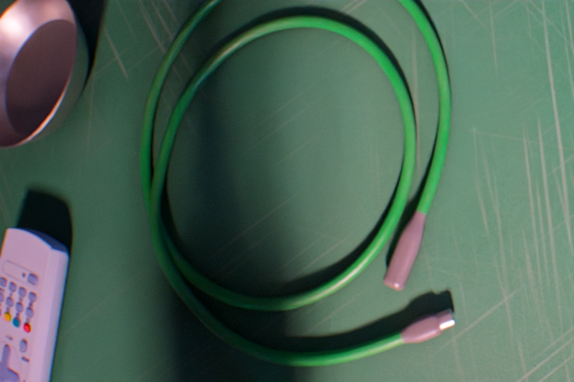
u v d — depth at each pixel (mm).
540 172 325
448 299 305
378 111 335
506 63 343
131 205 318
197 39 348
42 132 305
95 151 327
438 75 333
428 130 331
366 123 333
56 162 325
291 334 299
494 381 293
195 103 336
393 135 331
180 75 341
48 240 292
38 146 328
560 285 307
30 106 327
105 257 309
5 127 315
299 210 318
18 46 336
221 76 341
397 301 305
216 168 325
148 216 310
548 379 294
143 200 319
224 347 296
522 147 329
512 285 307
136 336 296
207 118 333
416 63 343
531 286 307
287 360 287
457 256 312
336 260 311
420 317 294
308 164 326
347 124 332
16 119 325
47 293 283
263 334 299
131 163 325
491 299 305
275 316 302
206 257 310
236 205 319
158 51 346
